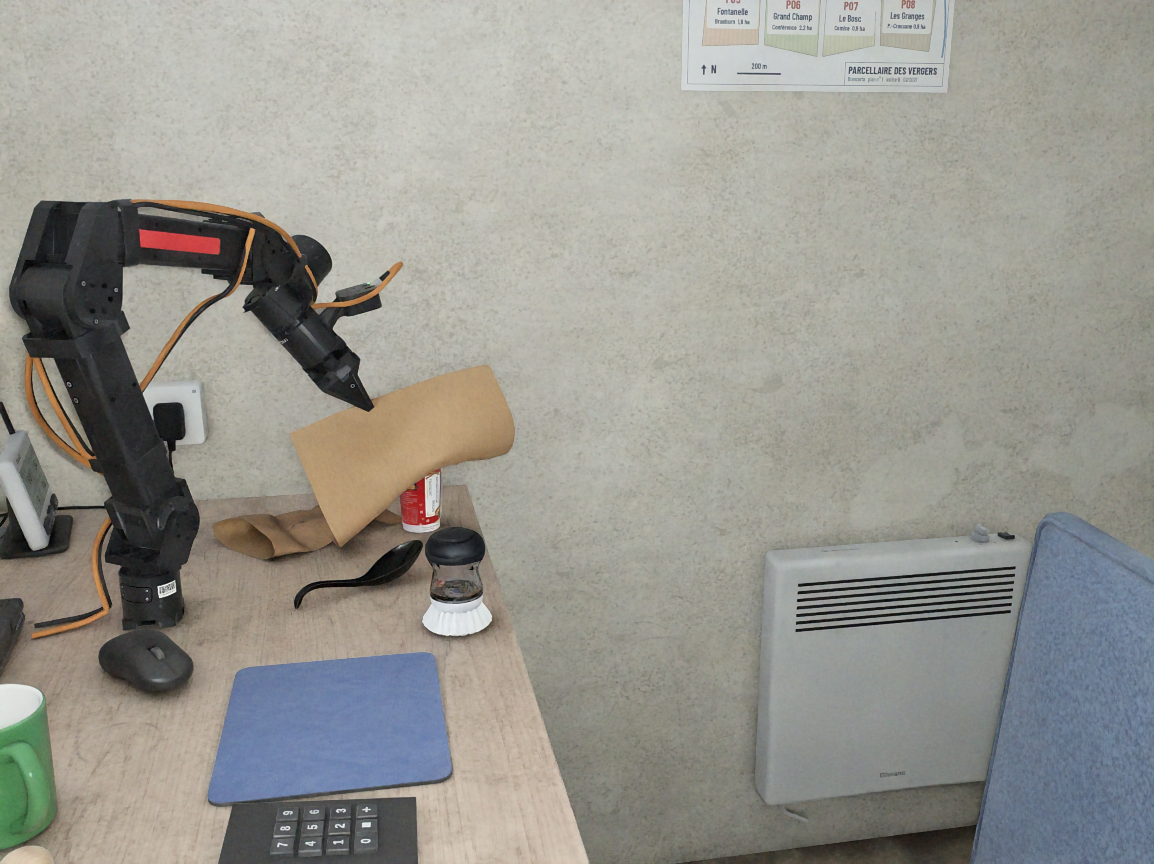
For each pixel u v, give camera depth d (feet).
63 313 3.246
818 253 5.478
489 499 5.473
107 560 3.766
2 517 4.881
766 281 5.463
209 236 3.758
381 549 4.482
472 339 5.251
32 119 4.646
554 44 4.979
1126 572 2.888
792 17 5.151
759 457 5.701
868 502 5.893
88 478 5.069
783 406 5.653
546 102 5.037
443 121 4.971
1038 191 5.623
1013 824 3.304
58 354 3.339
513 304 5.246
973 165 5.518
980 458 5.957
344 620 3.807
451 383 4.621
